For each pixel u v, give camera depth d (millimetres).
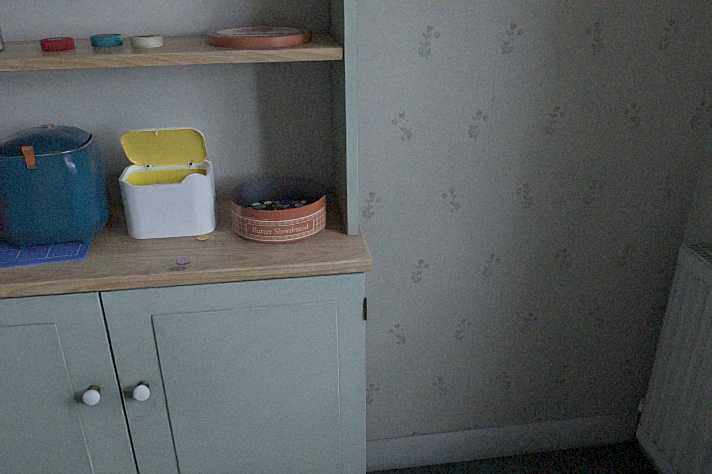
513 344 1611
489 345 1602
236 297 1037
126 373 1070
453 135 1349
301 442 1182
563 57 1309
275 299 1048
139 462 1155
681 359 1421
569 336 1625
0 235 1139
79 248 1078
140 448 1142
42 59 935
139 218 1099
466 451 1726
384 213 1405
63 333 1021
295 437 1175
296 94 1233
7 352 1018
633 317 1628
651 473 1689
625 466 1713
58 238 1049
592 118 1376
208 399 1111
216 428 1141
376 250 1441
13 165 990
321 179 1314
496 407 1694
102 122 1204
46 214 1026
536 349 1628
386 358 1575
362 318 1088
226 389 1107
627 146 1417
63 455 1120
